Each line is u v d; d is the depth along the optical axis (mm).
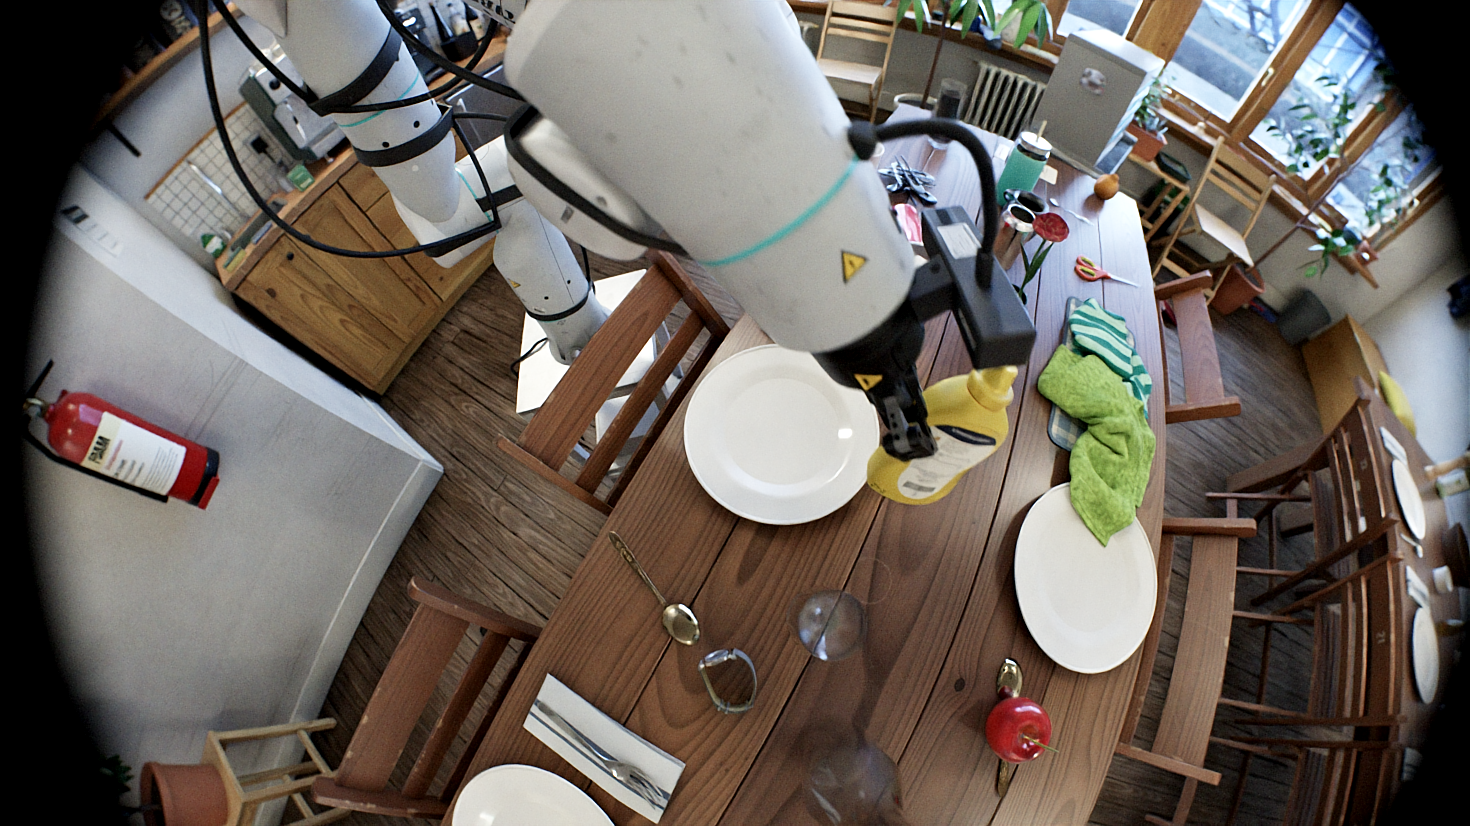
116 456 266
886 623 454
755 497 504
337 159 905
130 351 302
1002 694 401
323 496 905
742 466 530
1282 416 1316
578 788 379
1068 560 456
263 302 844
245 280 754
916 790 368
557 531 1273
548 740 392
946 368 592
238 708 633
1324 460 728
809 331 190
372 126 239
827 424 549
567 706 411
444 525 1287
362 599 1125
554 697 415
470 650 1109
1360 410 504
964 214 215
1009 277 671
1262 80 841
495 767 366
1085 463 478
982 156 126
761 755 398
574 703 413
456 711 491
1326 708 453
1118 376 555
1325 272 1197
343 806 317
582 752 389
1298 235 1219
